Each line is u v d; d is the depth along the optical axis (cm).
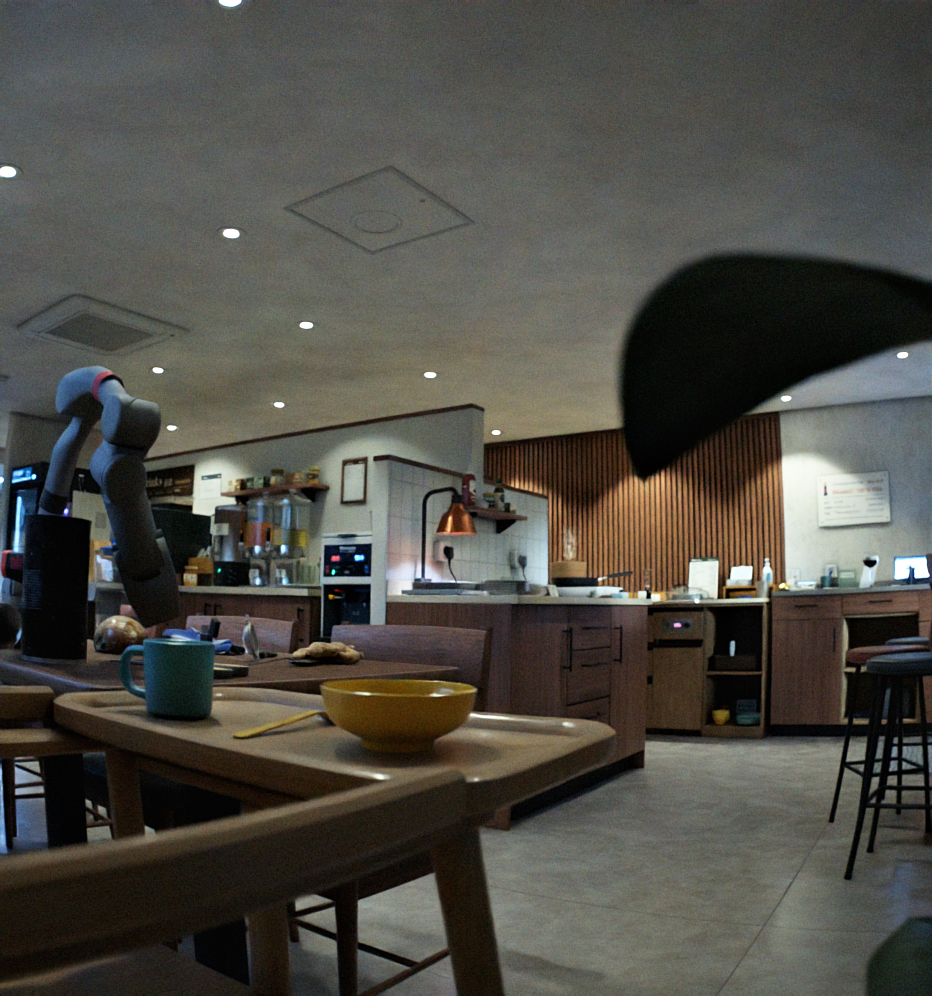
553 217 276.7
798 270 15.8
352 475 423.5
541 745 55.4
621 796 329.4
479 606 296.8
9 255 287.9
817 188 240.1
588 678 339.3
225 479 483.1
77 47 167.7
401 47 182.0
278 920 50.5
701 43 174.1
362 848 30.7
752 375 22.2
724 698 521.8
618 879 218.3
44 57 168.9
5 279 311.6
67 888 18.8
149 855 21.8
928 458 475.1
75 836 137.4
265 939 50.4
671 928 176.1
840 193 241.1
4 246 279.1
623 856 241.6
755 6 156.8
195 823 111.1
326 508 431.2
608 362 446.0
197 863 23.2
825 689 445.4
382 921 184.6
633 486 597.3
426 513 340.9
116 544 108.5
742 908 184.8
